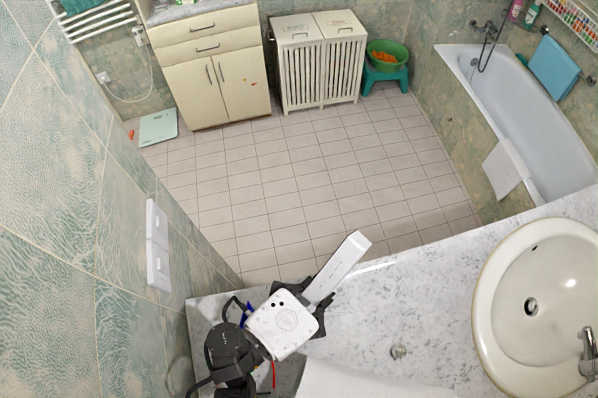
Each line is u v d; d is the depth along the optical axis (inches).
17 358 6.61
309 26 64.14
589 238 25.60
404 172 72.15
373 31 77.34
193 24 51.49
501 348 23.74
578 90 50.38
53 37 11.47
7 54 8.18
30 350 7.36
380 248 63.38
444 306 24.24
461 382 20.85
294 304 20.54
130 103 79.22
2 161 8.02
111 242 15.67
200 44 55.82
